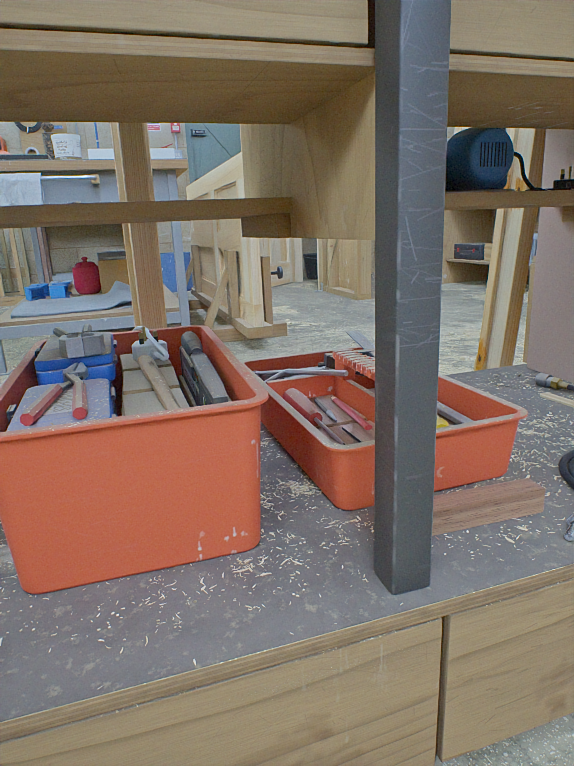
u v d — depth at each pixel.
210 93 0.457
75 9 0.329
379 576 0.503
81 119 0.536
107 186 2.235
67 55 0.342
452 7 0.401
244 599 0.486
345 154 0.483
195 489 0.514
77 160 2.126
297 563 0.534
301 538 0.577
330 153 0.515
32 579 0.493
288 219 0.654
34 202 2.061
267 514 0.628
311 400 0.858
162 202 0.595
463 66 0.419
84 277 3.125
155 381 0.638
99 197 2.237
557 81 0.463
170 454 0.495
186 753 0.431
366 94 0.432
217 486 0.520
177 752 0.428
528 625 0.521
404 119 0.369
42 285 3.165
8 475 0.457
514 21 0.419
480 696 0.527
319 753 0.478
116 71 0.382
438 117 0.377
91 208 0.574
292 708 0.454
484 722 0.539
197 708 0.423
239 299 2.708
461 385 0.783
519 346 2.393
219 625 0.455
